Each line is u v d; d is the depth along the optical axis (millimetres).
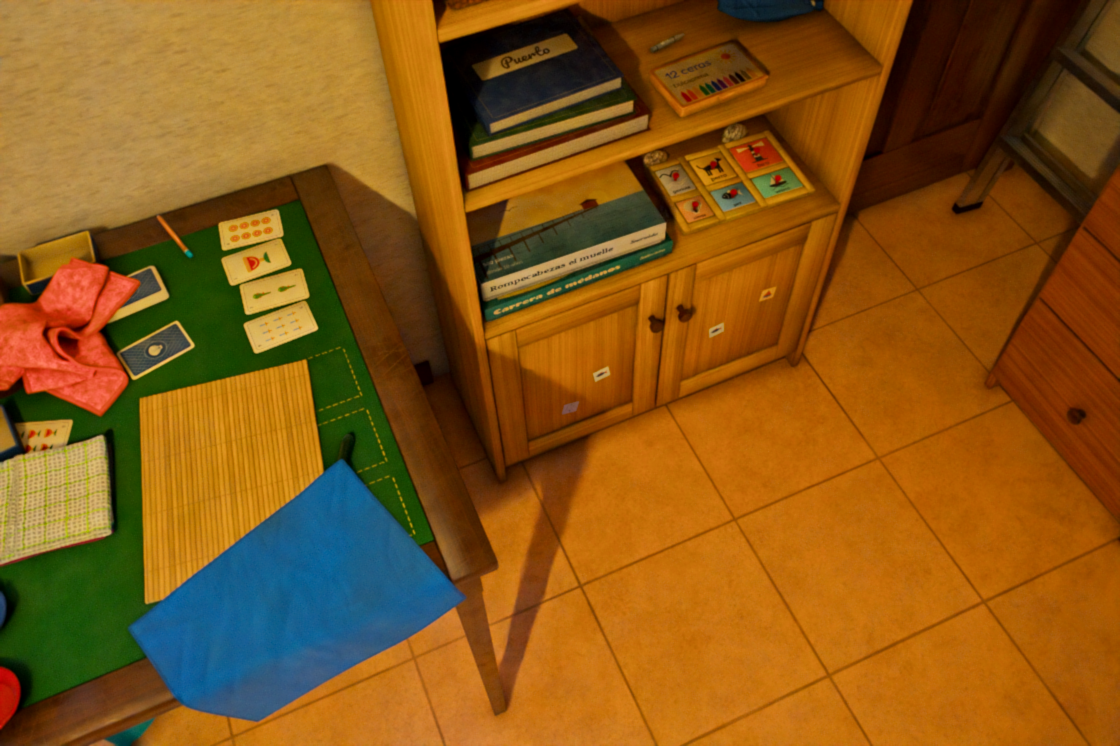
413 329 2054
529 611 1895
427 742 1759
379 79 1537
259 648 1119
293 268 1458
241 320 1403
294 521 1208
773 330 2052
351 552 1186
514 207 1669
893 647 1835
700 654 1837
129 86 1374
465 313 1620
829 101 1694
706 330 1936
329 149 1601
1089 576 1906
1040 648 1827
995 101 2347
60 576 1182
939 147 2400
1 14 1232
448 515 1214
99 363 1329
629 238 1632
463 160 1376
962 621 1861
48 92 1334
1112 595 1883
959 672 1805
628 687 1805
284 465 1256
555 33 1453
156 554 1189
